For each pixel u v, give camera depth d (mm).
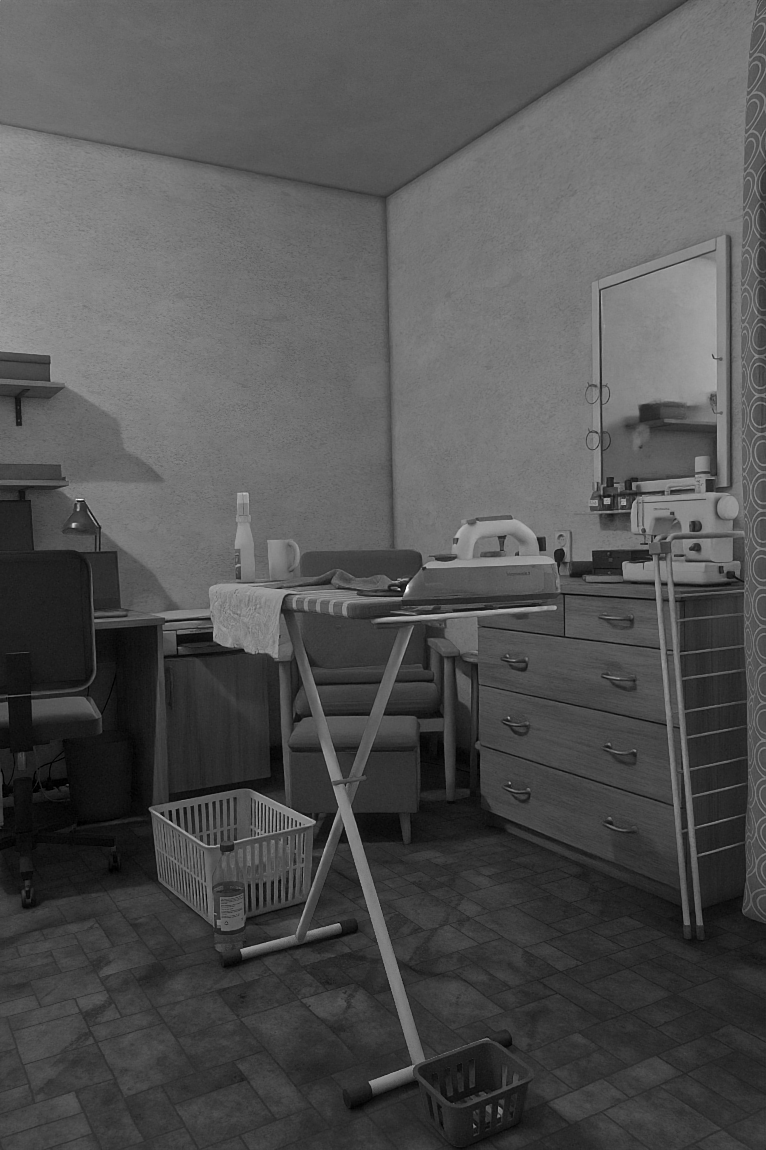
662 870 2431
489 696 3059
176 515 3884
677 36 2827
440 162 3946
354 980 2072
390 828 3133
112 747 3279
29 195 3550
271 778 3820
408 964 2142
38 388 3362
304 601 1671
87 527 3349
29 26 2837
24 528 3433
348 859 2844
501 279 3625
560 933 2287
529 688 2875
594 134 3150
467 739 3975
